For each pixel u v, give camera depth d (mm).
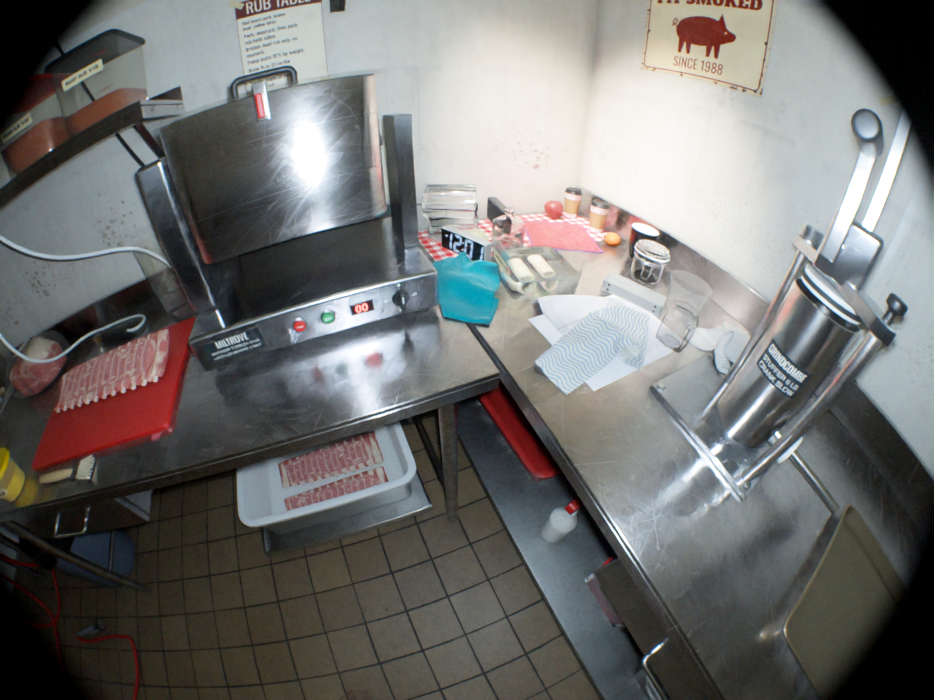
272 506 1084
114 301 662
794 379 297
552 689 718
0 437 337
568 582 841
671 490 389
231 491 1236
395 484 979
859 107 202
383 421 524
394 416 526
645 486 399
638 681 557
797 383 295
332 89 366
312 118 384
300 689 684
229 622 816
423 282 616
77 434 397
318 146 418
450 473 875
